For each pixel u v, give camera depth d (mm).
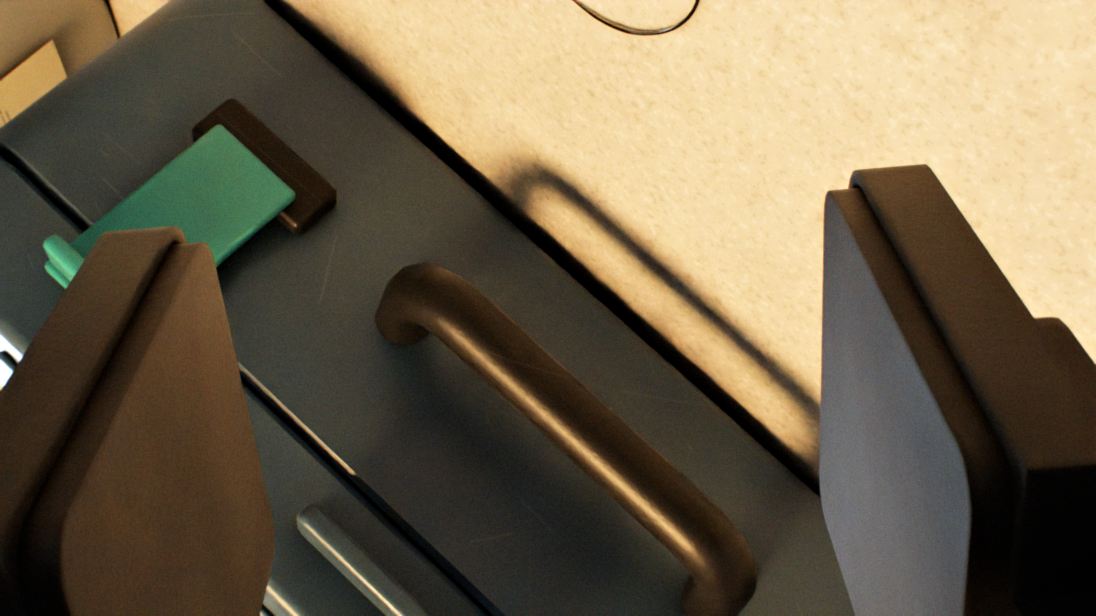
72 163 364
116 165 365
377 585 319
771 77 259
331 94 383
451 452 350
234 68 381
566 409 315
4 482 70
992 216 242
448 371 358
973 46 217
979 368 72
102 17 510
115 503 76
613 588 343
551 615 339
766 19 248
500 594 339
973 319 76
